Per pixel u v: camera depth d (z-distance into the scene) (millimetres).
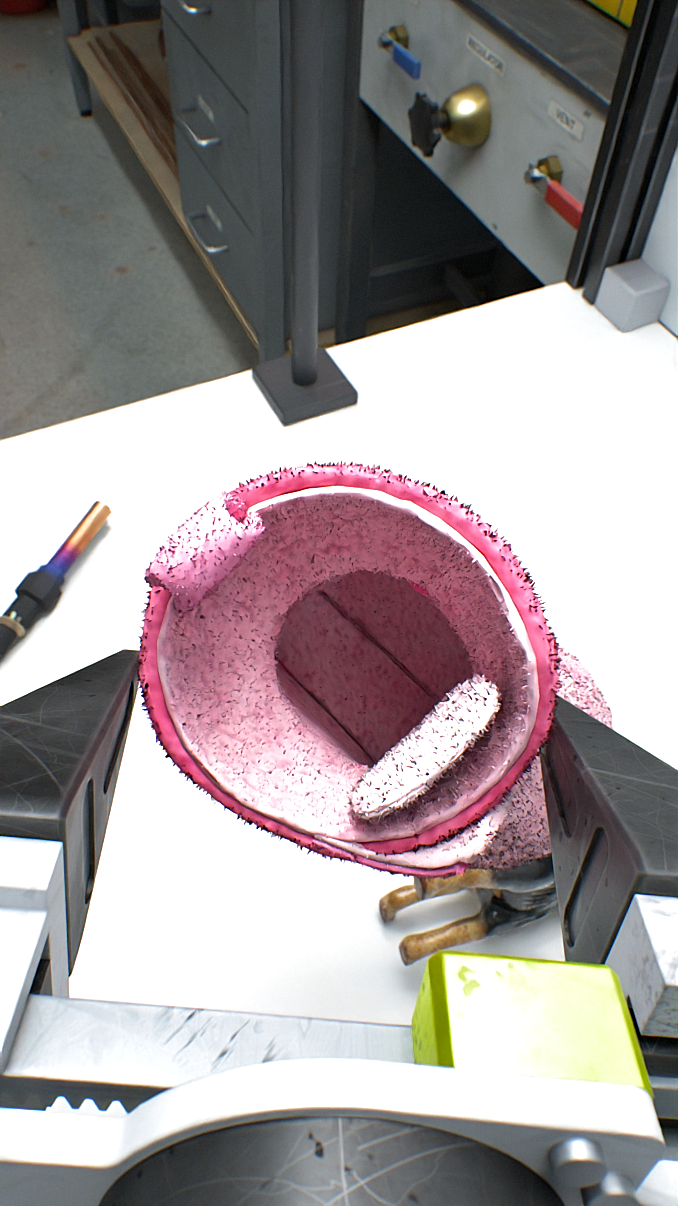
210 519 142
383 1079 92
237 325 2088
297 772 184
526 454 646
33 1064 104
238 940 436
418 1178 86
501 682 172
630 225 718
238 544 143
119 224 2333
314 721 214
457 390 686
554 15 903
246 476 625
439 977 105
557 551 591
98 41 2471
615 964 130
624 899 128
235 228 1621
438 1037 99
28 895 115
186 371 1984
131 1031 108
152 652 165
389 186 1557
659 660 541
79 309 2110
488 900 414
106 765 153
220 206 1665
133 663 171
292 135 528
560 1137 92
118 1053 106
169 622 163
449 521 153
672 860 126
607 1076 96
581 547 594
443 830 167
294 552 183
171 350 2027
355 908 446
